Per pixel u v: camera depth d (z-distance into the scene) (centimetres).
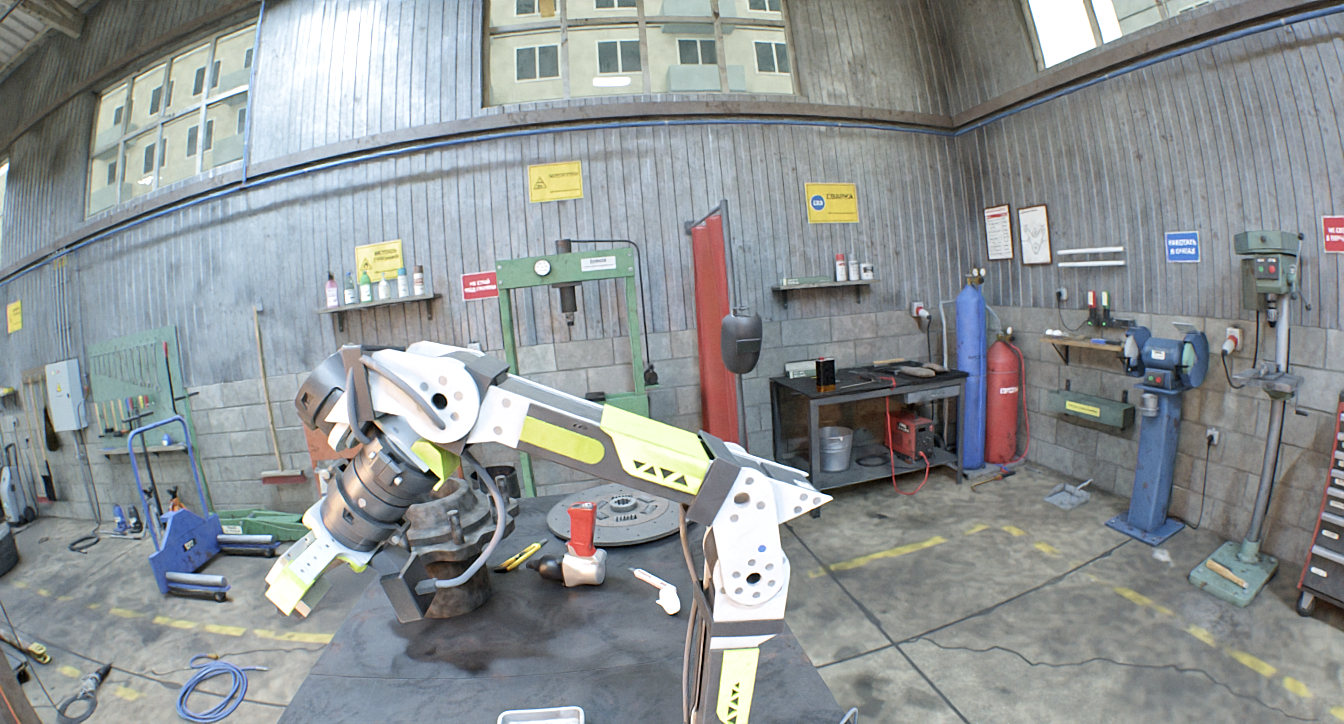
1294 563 124.9
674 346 369.5
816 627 206.8
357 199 319.8
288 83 295.4
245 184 289.4
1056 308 313.8
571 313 313.4
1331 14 59.3
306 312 321.4
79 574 192.9
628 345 364.0
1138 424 246.9
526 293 348.2
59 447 271.7
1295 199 122.1
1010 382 339.1
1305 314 126.7
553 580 110.1
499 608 98.4
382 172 321.0
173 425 300.9
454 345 343.6
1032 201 319.9
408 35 309.5
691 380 374.3
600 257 307.3
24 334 248.3
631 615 95.1
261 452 323.4
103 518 290.5
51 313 254.9
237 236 302.6
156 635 164.2
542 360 355.2
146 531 277.4
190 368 304.2
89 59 231.8
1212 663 107.2
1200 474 198.0
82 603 163.1
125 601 183.9
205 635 178.3
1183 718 92.8
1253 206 149.8
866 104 373.6
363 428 33.5
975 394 339.7
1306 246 120.8
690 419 377.3
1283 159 123.8
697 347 372.4
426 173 326.9
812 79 364.9
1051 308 318.5
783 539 295.4
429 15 310.8
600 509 144.1
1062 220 295.4
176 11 255.7
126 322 285.0
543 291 350.1
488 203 336.7
